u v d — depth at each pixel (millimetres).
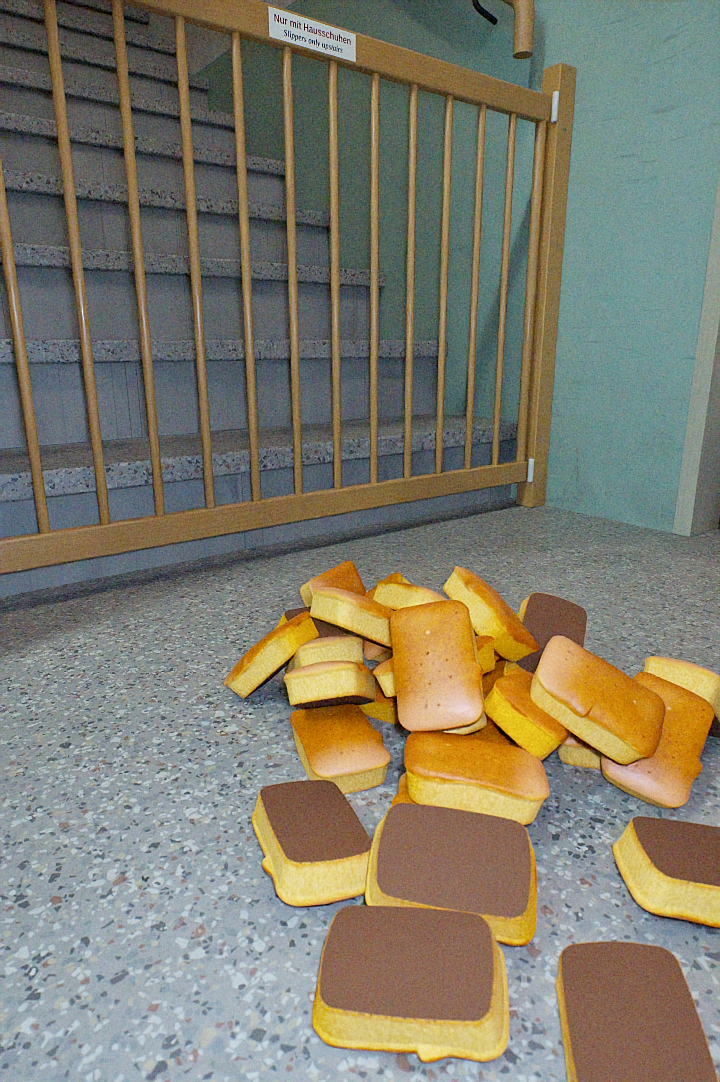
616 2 1230
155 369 1300
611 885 459
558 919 432
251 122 2245
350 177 1894
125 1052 351
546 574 1079
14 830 512
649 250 1257
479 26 1472
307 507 1168
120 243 1679
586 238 1354
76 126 1764
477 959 359
